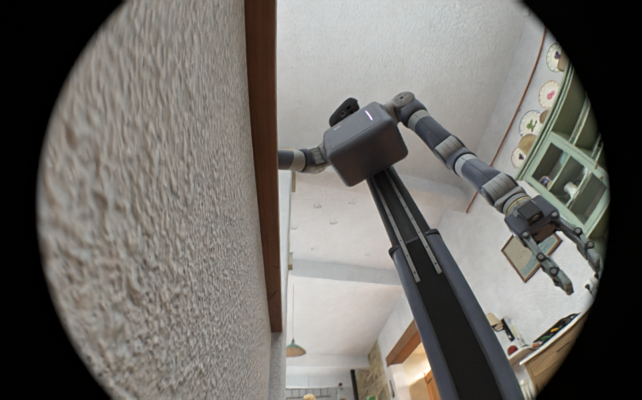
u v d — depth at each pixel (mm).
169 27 154
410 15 2119
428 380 5554
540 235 413
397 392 5108
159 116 155
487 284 2822
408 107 937
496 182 516
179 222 193
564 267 1866
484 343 466
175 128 180
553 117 1709
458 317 528
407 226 779
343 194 3438
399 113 997
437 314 559
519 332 2160
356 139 919
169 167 174
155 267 156
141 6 115
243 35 384
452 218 3585
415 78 2493
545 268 365
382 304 5426
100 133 102
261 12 390
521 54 2263
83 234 94
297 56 2294
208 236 264
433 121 870
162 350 159
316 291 4892
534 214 401
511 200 467
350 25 2155
